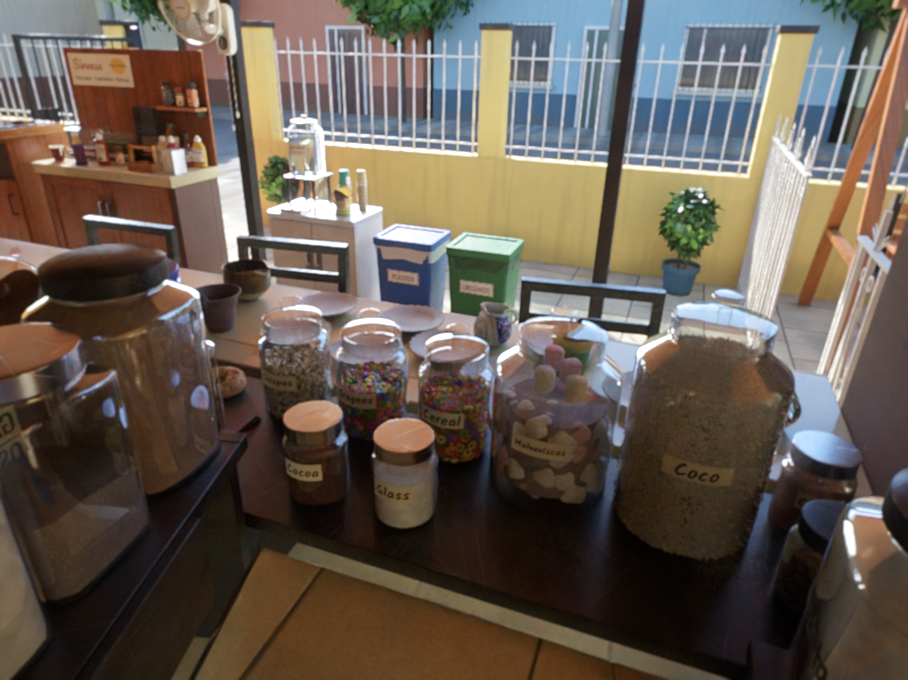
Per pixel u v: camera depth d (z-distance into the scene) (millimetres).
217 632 662
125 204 4065
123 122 4321
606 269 3420
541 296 4578
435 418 849
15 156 4284
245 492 822
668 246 4548
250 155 3982
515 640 658
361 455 902
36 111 5135
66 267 569
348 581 727
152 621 542
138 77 4127
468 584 694
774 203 3728
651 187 4756
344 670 623
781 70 4165
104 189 4072
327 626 670
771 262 3476
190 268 4131
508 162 5073
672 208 4476
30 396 463
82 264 573
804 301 4436
